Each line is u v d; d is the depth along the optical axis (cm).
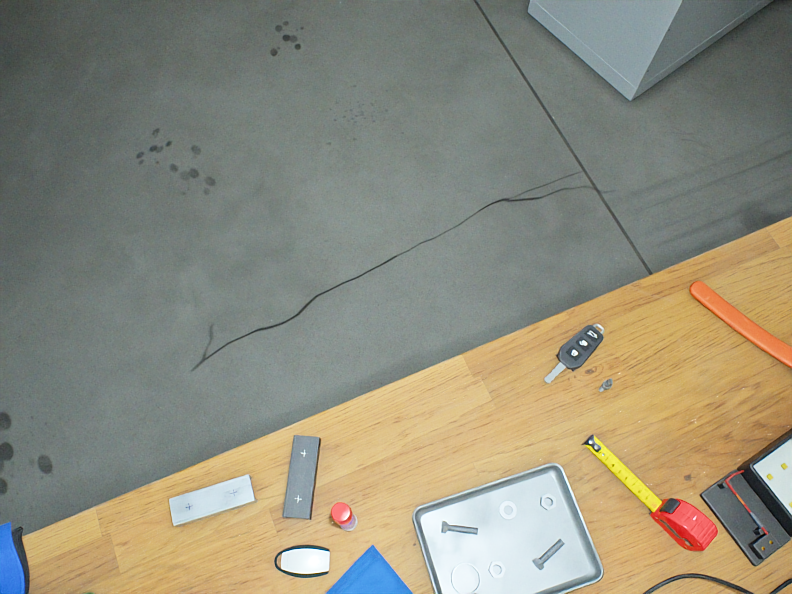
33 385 170.2
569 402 78.4
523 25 221.4
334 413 77.5
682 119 206.6
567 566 70.9
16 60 212.8
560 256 186.9
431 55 215.7
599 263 186.1
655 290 84.3
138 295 180.6
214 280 182.6
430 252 186.9
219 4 223.5
